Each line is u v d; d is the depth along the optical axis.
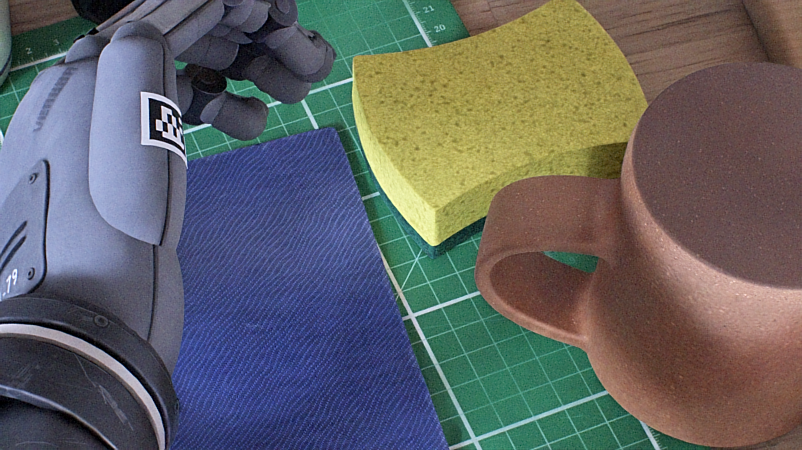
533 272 0.689
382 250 0.715
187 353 0.685
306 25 0.775
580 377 0.684
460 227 0.706
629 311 0.642
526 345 0.692
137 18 0.583
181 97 0.661
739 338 0.617
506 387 0.682
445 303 0.702
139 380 0.526
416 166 0.700
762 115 0.633
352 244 0.714
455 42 0.732
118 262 0.538
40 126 0.577
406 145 0.705
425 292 0.705
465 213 0.703
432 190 0.694
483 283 0.669
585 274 0.698
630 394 0.665
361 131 0.726
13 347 0.514
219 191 0.728
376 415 0.675
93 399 0.506
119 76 0.565
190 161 0.736
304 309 0.696
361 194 0.729
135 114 0.558
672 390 0.649
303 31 0.623
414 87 0.720
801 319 0.608
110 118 0.559
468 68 0.725
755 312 0.605
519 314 0.679
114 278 0.536
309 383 0.681
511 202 0.664
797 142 0.628
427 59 0.728
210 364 0.683
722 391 0.640
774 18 0.753
